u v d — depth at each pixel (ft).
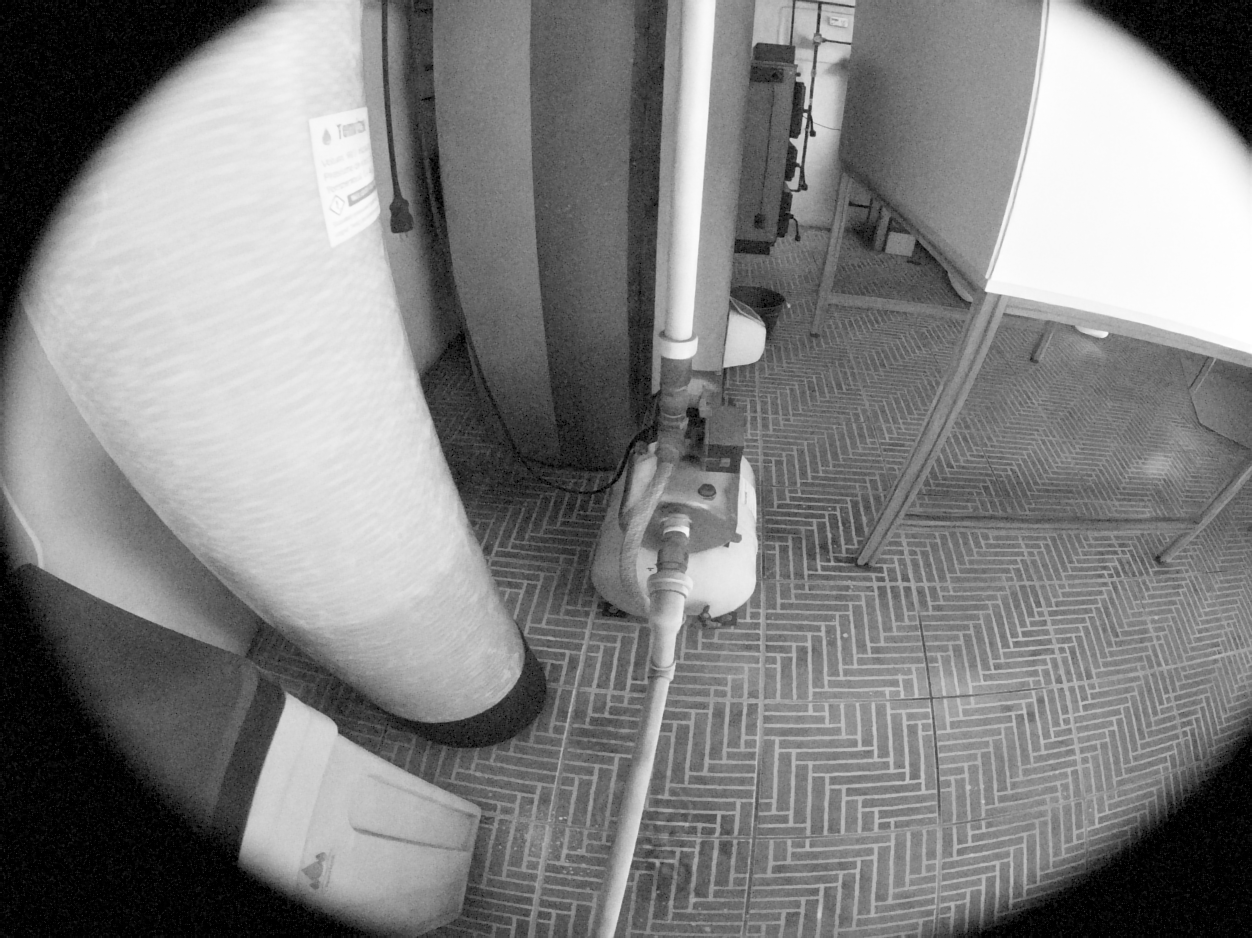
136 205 0.597
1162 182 1.746
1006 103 1.855
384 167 4.433
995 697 3.287
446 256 2.704
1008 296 2.451
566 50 2.417
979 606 3.964
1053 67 1.473
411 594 1.740
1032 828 2.354
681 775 2.922
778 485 5.044
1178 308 2.242
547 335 3.998
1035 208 2.029
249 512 1.169
